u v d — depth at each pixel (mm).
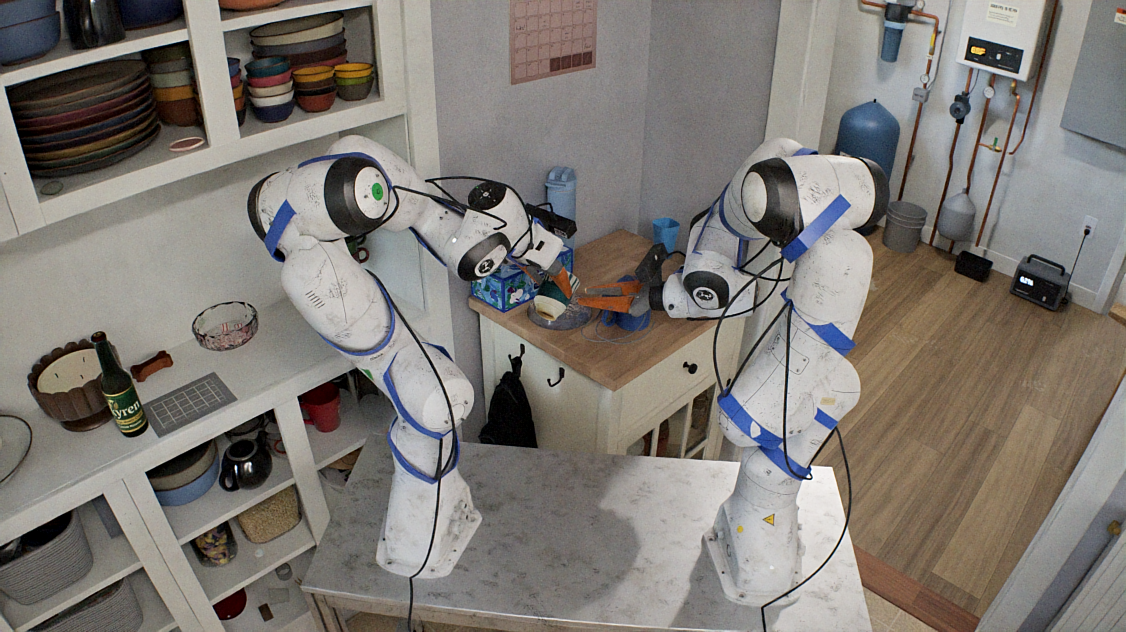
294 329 1597
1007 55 3071
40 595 1226
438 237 1267
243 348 1531
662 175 1997
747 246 1884
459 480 1260
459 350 1810
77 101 954
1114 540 1328
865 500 2314
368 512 1316
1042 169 3363
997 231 3693
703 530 1287
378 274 1757
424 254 1570
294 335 1577
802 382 978
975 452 2499
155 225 1388
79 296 1320
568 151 1791
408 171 1037
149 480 1401
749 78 1665
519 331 1634
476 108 1521
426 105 1402
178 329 1525
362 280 946
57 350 1314
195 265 1496
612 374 1478
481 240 1236
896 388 2840
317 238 915
